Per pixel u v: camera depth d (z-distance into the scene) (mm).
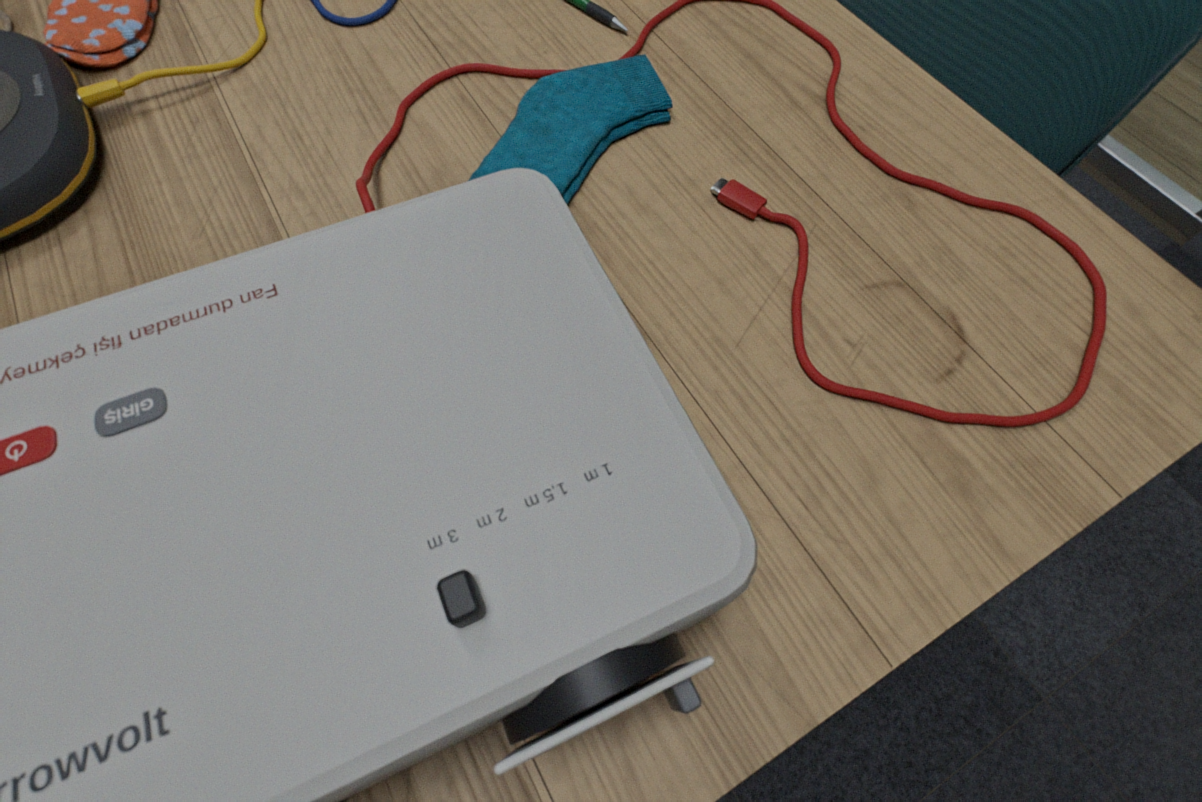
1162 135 1508
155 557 208
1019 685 953
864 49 491
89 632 197
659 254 396
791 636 292
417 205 279
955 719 932
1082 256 390
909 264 394
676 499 218
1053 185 425
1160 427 343
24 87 416
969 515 319
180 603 201
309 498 217
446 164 432
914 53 655
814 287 385
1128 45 513
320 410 233
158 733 184
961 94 632
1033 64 571
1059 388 353
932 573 306
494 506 216
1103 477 329
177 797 177
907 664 966
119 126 448
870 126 451
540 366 242
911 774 899
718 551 209
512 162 414
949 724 929
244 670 192
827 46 486
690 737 273
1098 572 1032
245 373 240
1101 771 902
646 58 465
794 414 345
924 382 355
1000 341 368
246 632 197
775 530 315
